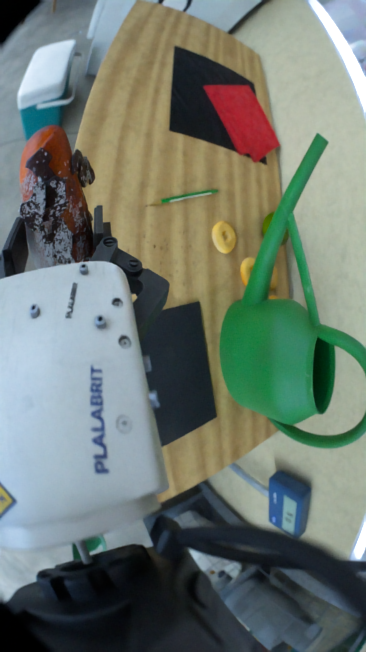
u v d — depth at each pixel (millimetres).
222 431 440
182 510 1040
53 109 414
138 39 224
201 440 403
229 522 906
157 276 123
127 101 258
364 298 439
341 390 505
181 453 372
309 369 295
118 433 53
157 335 339
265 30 466
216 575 791
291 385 312
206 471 411
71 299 68
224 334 414
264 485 715
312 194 510
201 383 399
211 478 1190
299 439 389
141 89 270
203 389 402
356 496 460
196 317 389
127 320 79
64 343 56
